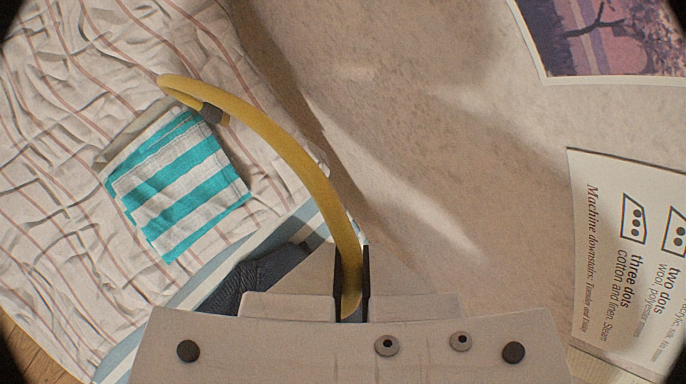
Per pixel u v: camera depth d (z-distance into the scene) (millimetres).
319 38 253
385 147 302
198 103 240
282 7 255
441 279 429
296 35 274
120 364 250
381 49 210
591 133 128
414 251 433
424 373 67
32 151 184
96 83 209
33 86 174
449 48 167
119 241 242
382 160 324
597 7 84
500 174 206
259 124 120
